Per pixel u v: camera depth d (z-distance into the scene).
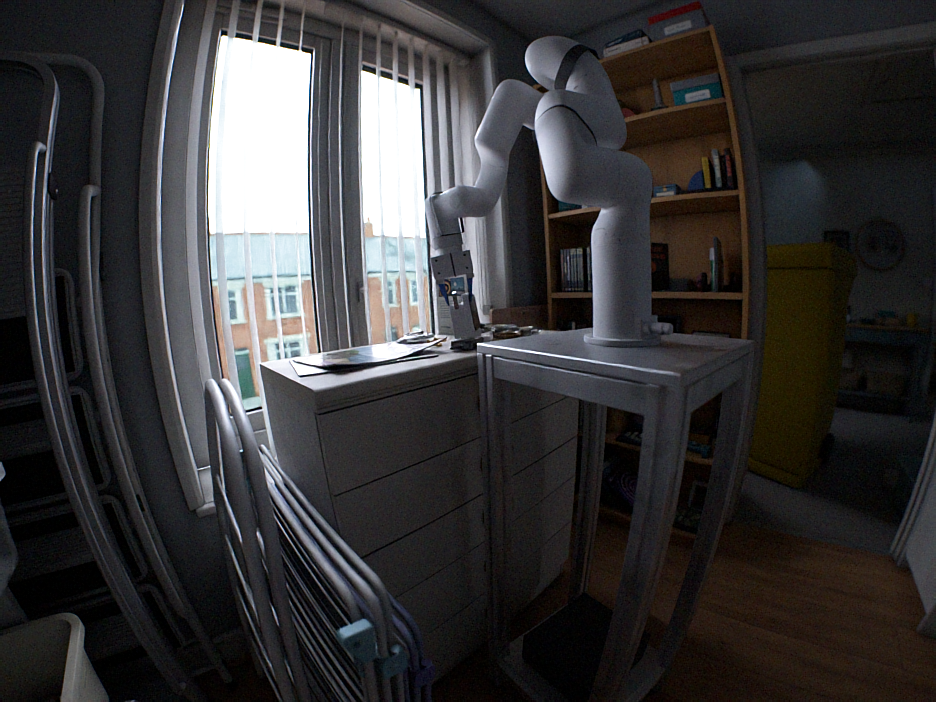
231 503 0.698
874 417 1.970
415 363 0.667
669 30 0.918
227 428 0.455
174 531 0.703
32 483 0.416
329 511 0.566
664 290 1.182
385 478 0.599
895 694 0.369
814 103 1.515
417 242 1.326
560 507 1.061
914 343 1.666
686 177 1.228
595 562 1.236
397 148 1.196
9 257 0.319
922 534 0.632
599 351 0.475
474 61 1.355
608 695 0.426
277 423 0.728
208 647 0.645
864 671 0.465
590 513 0.822
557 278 1.541
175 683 0.433
